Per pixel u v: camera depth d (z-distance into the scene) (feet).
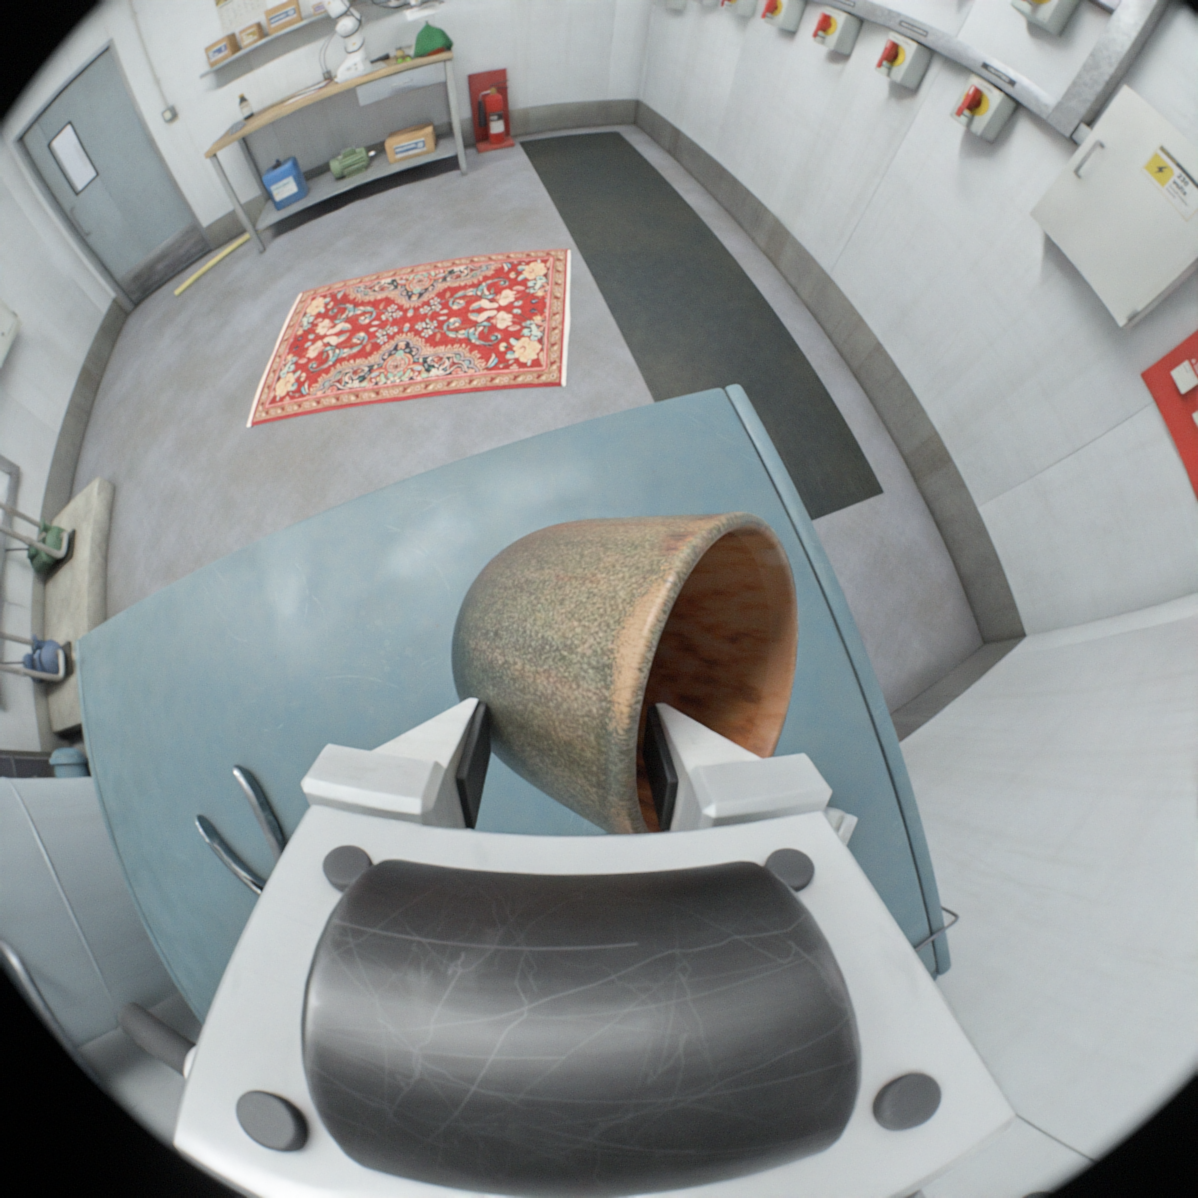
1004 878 1.177
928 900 0.871
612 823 0.234
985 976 0.728
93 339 3.768
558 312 5.371
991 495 4.071
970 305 3.415
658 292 5.691
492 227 5.935
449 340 5.074
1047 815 1.352
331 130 4.935
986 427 3.855
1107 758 1.337
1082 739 1.669
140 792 0.646
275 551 0.984
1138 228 1.127
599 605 0.257
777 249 5.976
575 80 6.218
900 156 3.137
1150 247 1.114
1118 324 1.903
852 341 5.409
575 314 5.423
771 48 3.466
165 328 4.836
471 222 5.957
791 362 5.556
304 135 4.654
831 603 1.124
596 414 4.968
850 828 0.849
